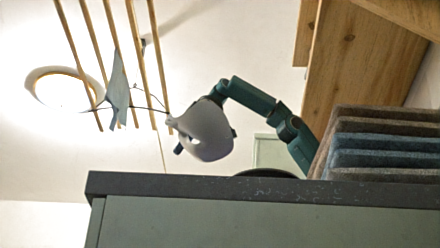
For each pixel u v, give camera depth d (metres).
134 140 4.095
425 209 0.803
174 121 1.163
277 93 3.535
